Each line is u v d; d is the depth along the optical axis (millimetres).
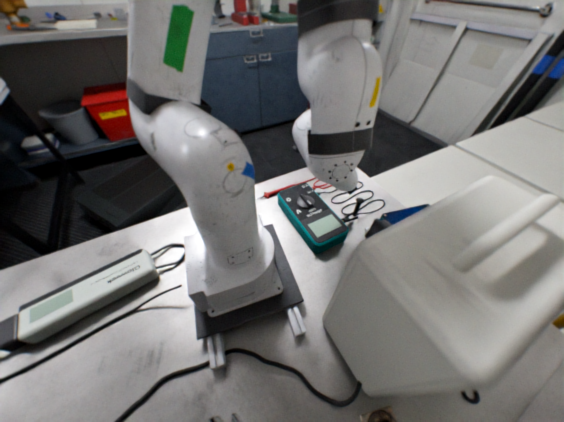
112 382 316
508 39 1674
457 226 205
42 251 1053
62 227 1460
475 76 1918
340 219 480
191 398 306
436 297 160
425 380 172
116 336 355
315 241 441
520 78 1689
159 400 304
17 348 334
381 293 183
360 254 195
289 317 359
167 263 432
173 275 427
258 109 2153
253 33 1714
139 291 405
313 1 205
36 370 324
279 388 314
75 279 418
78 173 1839
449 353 144
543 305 158
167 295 401
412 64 2324
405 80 2403
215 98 1894
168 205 1525
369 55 207
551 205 176
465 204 225
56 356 336
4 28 1289
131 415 293
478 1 1689
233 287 309
